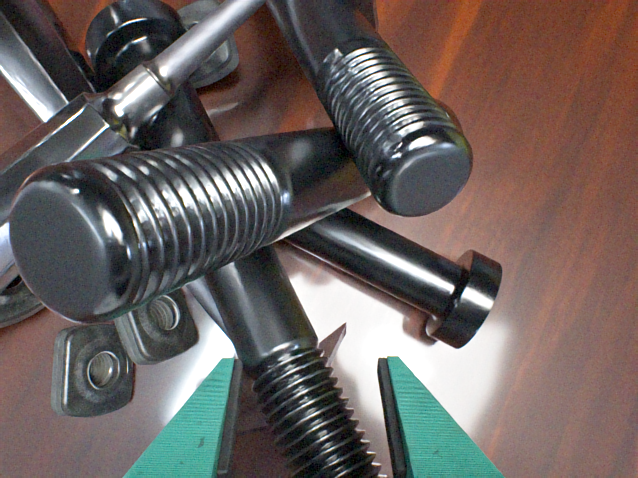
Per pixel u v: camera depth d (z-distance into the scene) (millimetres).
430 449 98
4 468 168
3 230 130
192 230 65
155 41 158
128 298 59
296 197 89
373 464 112
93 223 55
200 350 180
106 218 55
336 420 112
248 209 76
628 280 200
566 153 206
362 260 168
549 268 197
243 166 79
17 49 145
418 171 89
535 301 195
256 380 118
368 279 172
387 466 180
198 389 113
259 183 79
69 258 57
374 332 187
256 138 90
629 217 204
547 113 208
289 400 112
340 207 113
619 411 191
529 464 185
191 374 178
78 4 195
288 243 189
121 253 56
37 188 57
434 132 86
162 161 67
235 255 79
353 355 185
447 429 103
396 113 92
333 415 112
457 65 207
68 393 152
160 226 60
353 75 102
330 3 123
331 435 109
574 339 194
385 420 112
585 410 190
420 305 171
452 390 186
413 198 93
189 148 76
